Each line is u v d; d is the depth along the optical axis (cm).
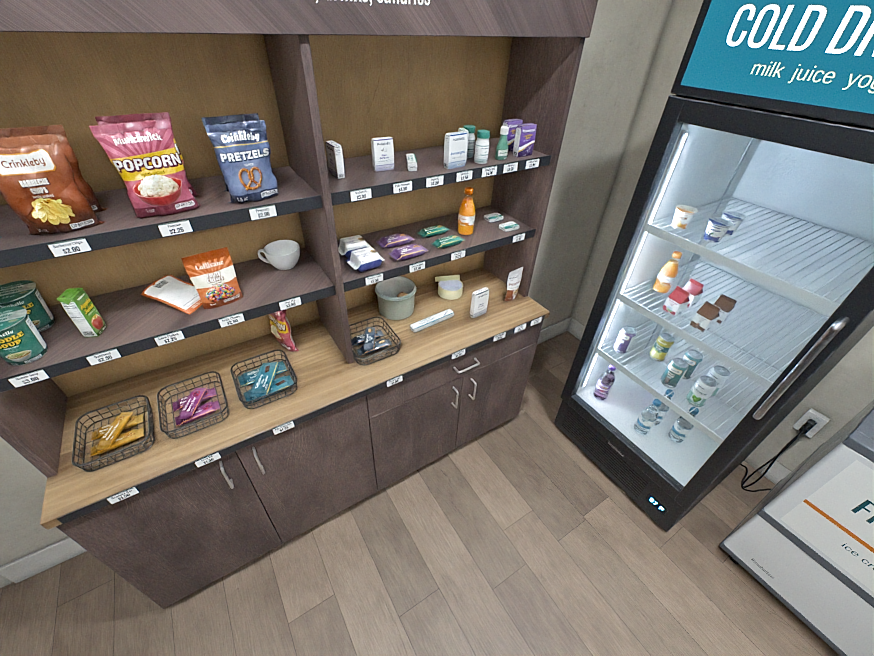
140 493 105.4
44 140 73.3
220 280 105.0
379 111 124.9
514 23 99.5
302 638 140.0
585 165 195.1
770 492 175.4
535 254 160.2
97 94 89.1
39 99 84.8
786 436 182.1
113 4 62.2
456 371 151.7
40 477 133.4
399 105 127.2
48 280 103.1
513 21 99.1
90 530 103.4
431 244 141.7
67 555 155.8
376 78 119.0
